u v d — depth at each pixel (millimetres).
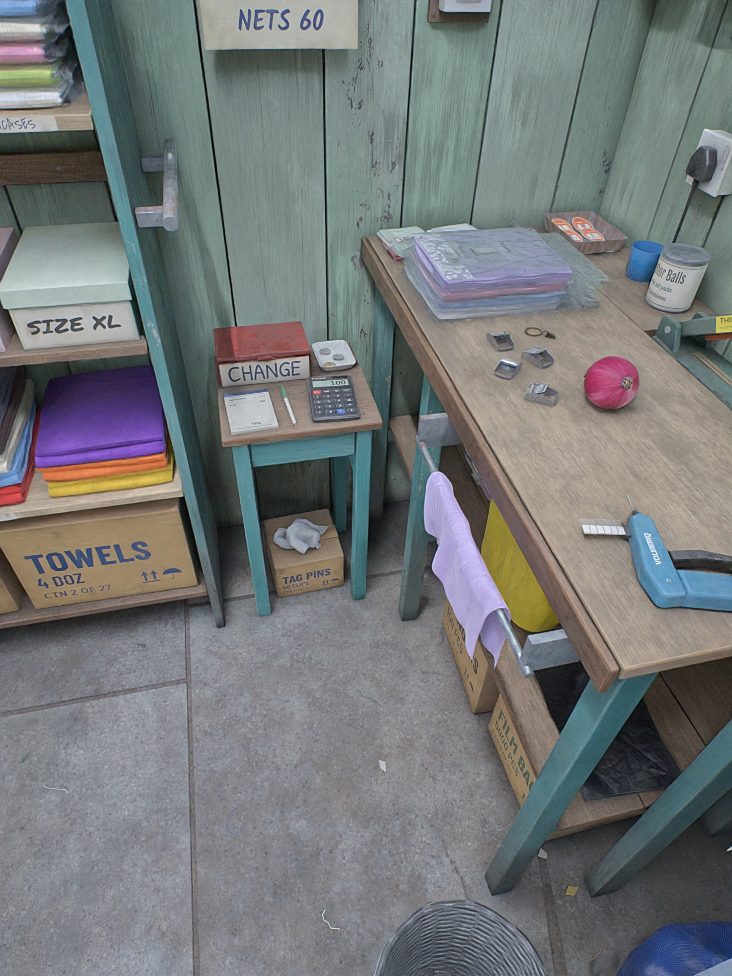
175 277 1338
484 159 1314
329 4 1031
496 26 1155
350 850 1250
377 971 901
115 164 855
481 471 848
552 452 831
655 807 941
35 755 1372
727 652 621
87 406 1283
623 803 985
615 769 1009
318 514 1758
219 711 1458
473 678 1429
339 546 1672
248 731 1425
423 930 992
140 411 1279
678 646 614
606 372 861
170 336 1230
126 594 1489
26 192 1167
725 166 1037
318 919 1164
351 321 1503
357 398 1327
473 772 1370
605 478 795
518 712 1093
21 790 1318
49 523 1298
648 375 977
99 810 1293
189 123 1151
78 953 1117
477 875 1224
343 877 1215
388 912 1175
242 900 1183
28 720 1430
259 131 1184
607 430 870
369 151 1252
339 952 1128
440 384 967
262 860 1233
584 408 907
